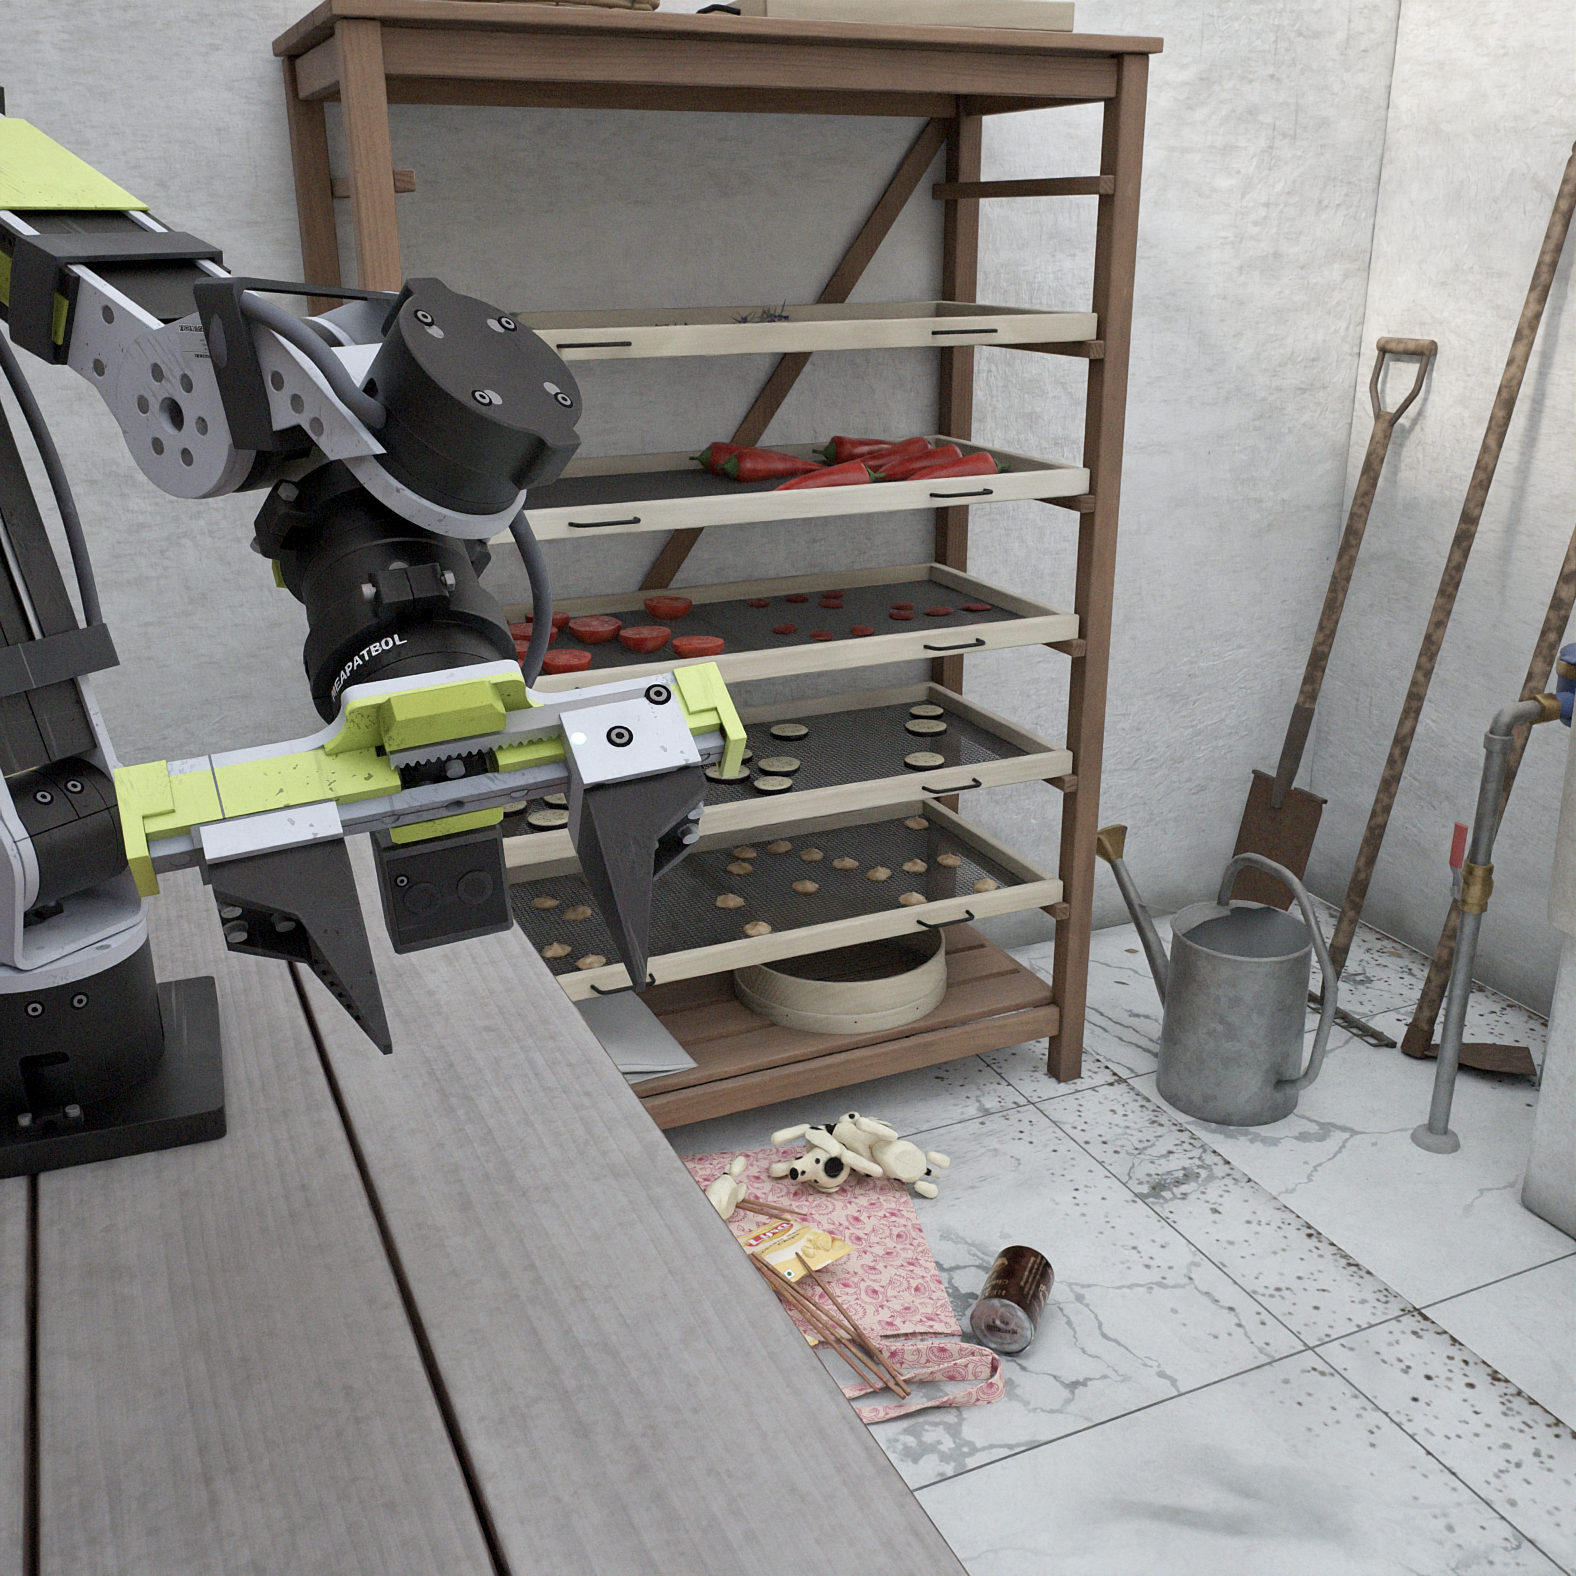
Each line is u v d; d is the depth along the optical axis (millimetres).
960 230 2330
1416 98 2575
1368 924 2950
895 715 2489
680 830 495
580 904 2295
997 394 2495
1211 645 2834
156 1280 609
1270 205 2597
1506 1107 2339
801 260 2291
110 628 2058
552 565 2280
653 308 2201
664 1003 2362
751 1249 1959
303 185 1947
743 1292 600
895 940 2535
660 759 478
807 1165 2090
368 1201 661
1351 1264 1988
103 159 1892
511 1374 558
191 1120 695
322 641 484
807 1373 558
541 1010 817
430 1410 541
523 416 473
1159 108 2456
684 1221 643
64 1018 686
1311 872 3074
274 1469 516
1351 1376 1796
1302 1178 2168
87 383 1959
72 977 684
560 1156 689
